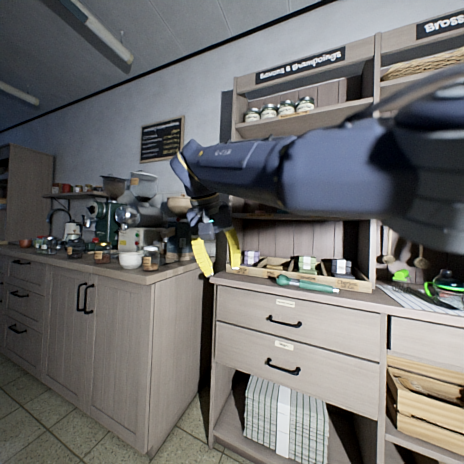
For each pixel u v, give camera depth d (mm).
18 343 1283
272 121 989
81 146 2093
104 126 1941
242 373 1230
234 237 401
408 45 767
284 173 162
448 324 560
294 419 808
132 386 844
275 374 781
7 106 2282
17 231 2015
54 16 1254
